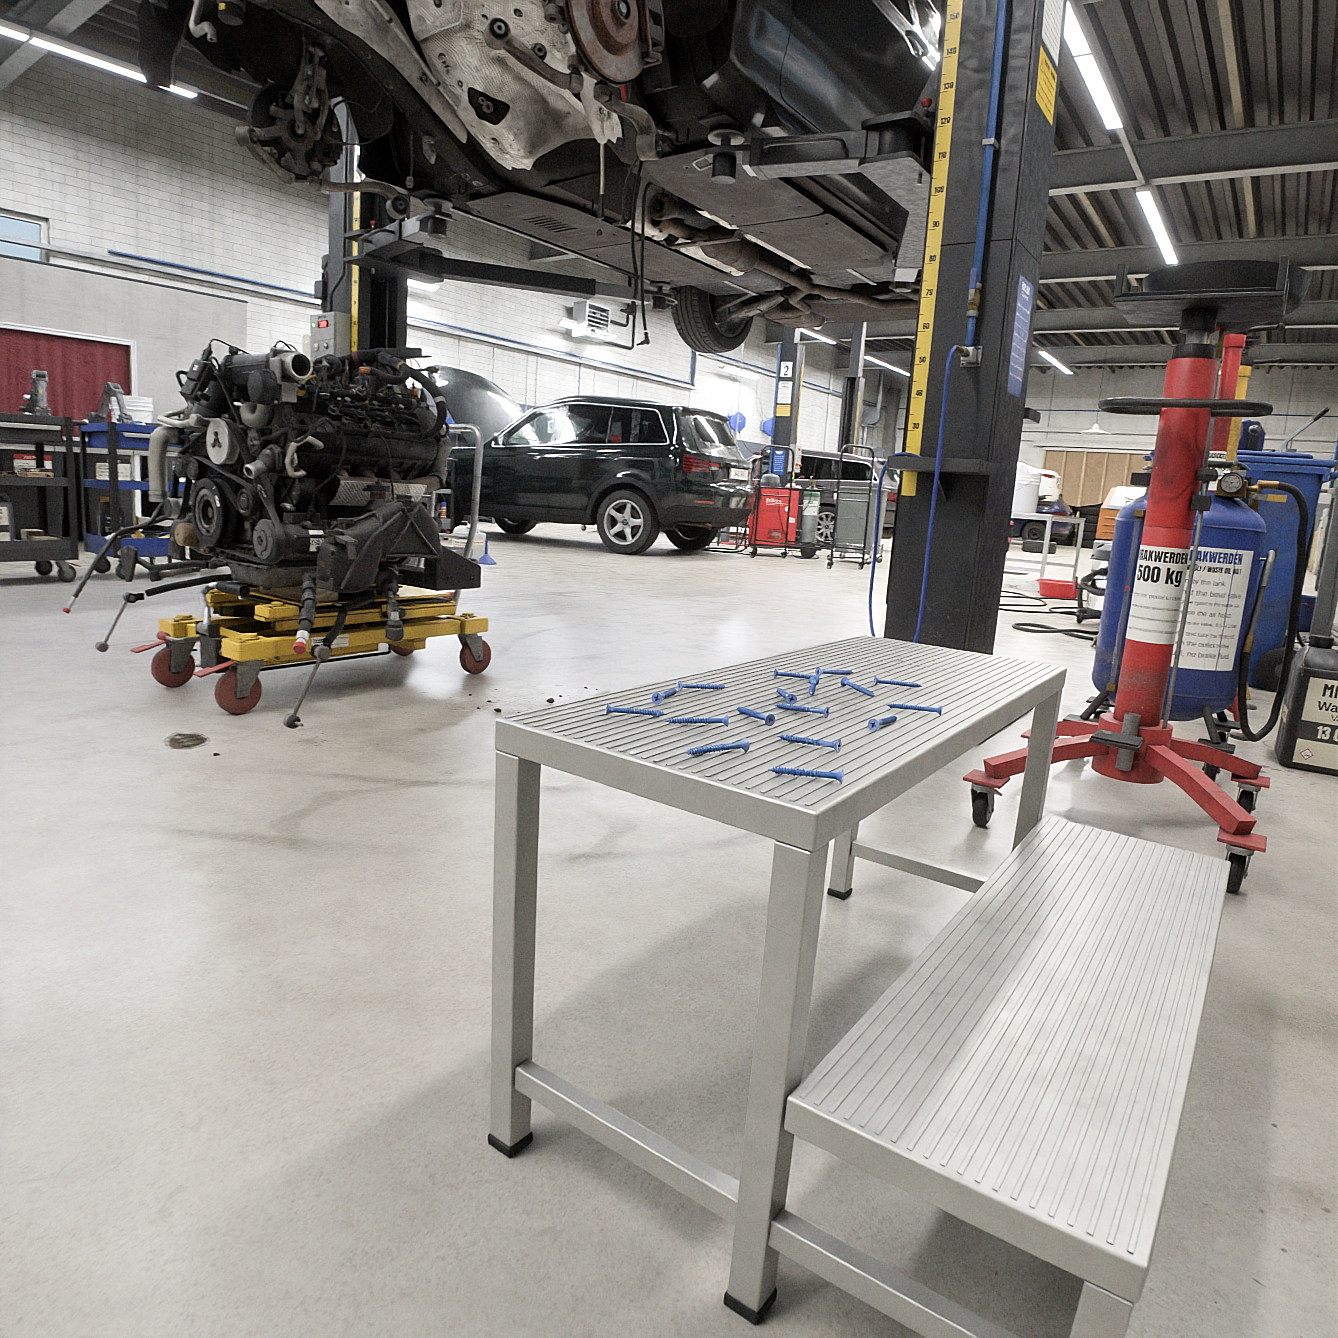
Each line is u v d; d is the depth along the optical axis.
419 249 4.206
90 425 4.715
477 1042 1.011
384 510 2.323
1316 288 13.928
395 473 2.544
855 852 1.428
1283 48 7.146
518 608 4.604
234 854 1.458
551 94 3.192
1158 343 19.583
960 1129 0.596
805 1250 0.635
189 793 1.714
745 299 5.278
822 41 2.731
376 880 1.405
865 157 2.531
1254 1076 1.013
